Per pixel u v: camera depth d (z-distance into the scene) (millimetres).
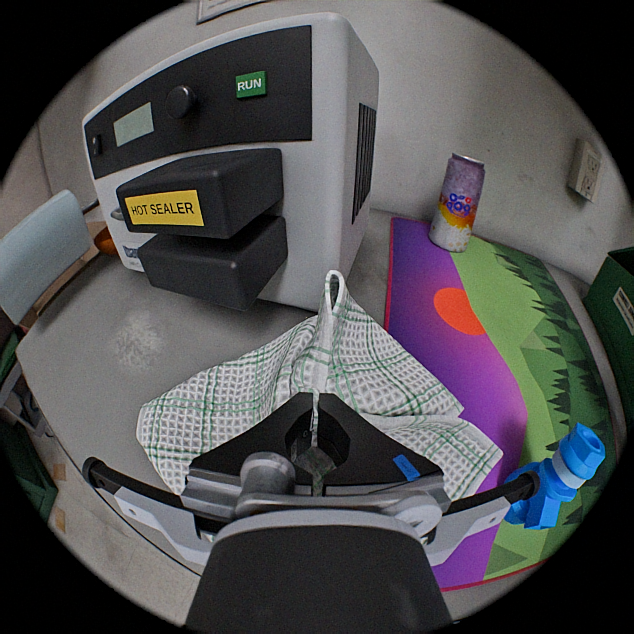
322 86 101
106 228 367
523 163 282
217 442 158
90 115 128
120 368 205
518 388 182
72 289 310
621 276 162
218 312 263
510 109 222
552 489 69
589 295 261
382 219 439
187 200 106
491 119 257
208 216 110
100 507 598
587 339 220
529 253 395
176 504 54
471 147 316
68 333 235
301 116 118
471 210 298
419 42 199
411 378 174
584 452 60
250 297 154
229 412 175
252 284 152
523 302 272
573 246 320
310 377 143
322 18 64
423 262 328
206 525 52
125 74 304
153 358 217
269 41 80
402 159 388
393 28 191
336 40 76
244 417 173
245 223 126
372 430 99
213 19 205
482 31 118
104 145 157
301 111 115
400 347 209
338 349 167
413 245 363
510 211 361
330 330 143
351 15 187
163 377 202
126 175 184
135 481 57
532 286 301
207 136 140
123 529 561
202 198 103
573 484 58
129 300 281
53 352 209
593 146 146
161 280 164
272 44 82
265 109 118
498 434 154
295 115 118
